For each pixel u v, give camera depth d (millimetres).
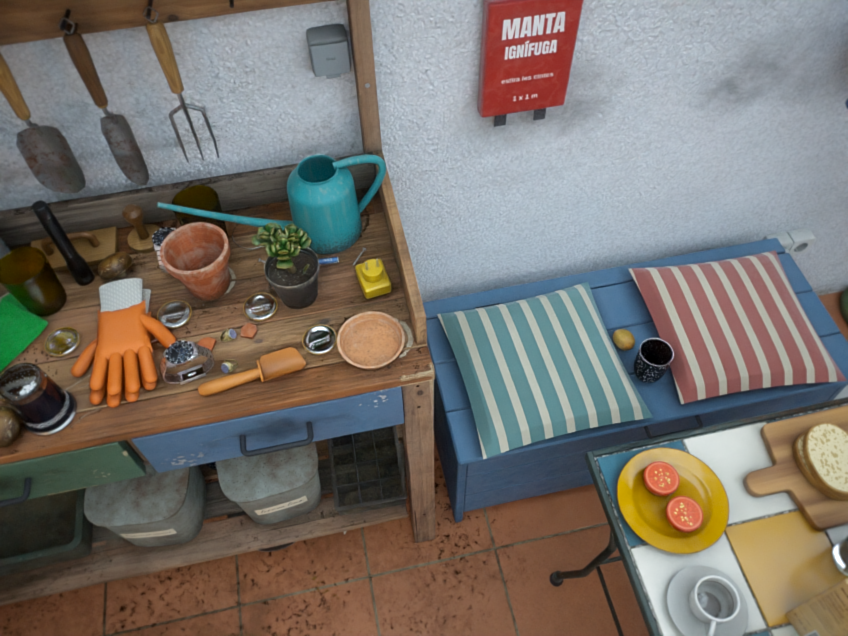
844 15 1396
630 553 1144
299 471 1509
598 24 1291
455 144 1452
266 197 1350
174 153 1321
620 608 1776
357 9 1102
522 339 1613
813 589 1106
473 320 1653
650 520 1166
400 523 1905
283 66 1225
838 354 1659
